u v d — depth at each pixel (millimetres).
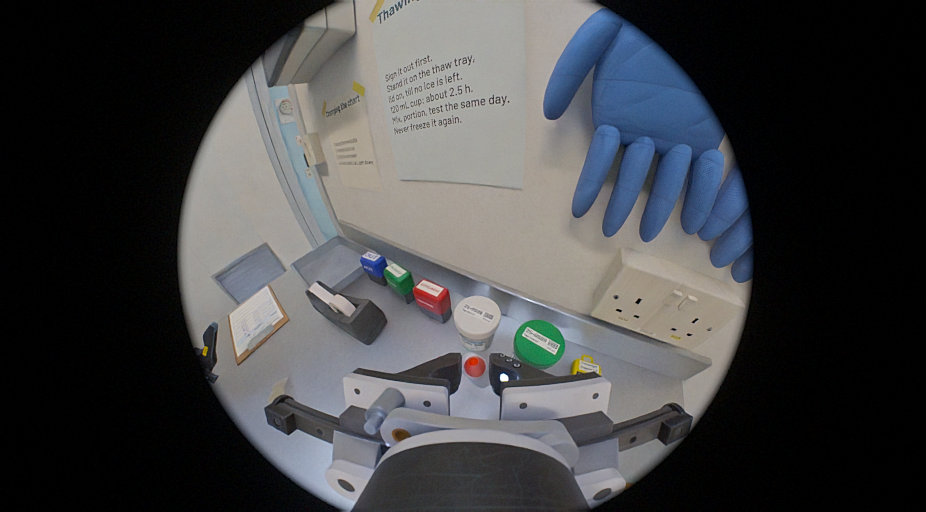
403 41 143
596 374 58
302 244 1238
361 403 55
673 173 83
